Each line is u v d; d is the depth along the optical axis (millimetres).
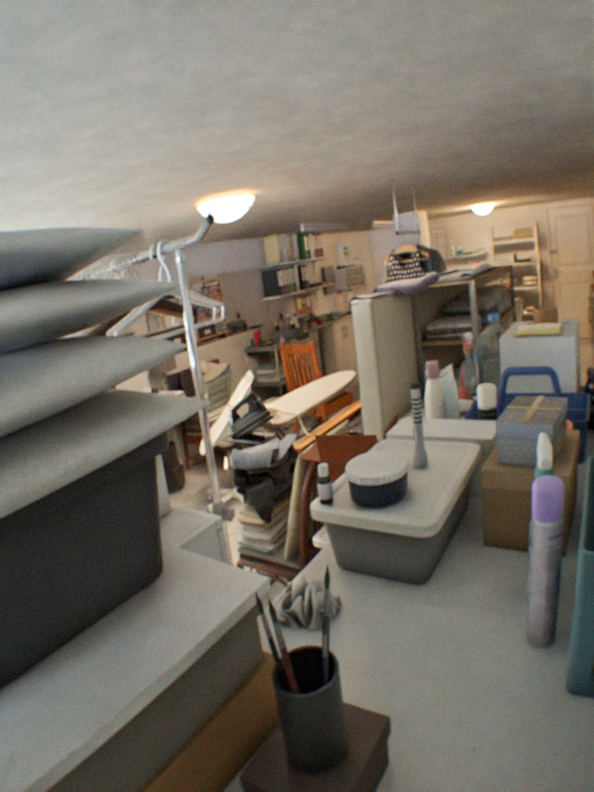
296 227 6271
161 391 4703
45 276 508
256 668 621
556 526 628
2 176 1492
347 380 3530
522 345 1516
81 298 474
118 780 426
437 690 649
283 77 1314
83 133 1368
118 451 491
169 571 667
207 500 4341
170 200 2806
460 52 1250
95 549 557
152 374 4687
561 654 639
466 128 2177
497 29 1093
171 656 495
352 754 495
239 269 6483
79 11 743
